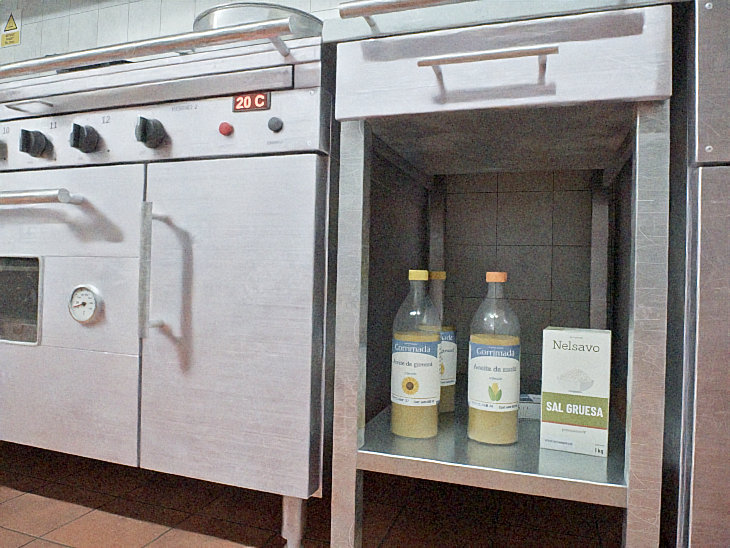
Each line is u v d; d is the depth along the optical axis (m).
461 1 0.675
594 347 0.799
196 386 0.859
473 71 0.713
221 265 0.846
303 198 0.800
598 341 0.797
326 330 0.837
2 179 1.016
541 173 1.437
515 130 0.841
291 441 0.801
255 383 0.823
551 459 0.778
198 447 0.856
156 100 0.890
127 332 0.907
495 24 0.705
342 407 0.807
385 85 0.754
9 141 1.012
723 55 0.621
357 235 0.803
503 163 1.093
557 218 1.422
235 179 0.840
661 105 0.669
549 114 0.752
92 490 1.174
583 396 0.804
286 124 0.812
